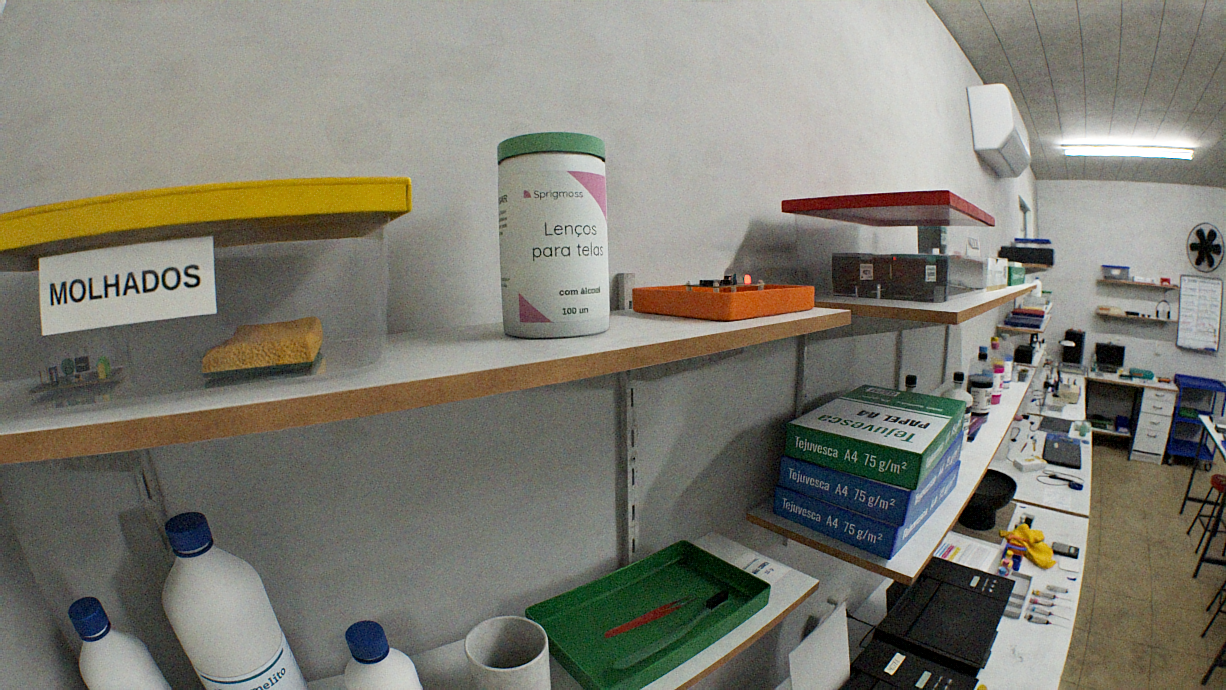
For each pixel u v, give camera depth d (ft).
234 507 1.072
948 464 2.114
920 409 2.238
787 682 3.186
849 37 2.808
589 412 1.773
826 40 2.606
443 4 1.282
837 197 1.939
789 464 2.229
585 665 1.363
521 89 1.483
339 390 0.674
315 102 1.116
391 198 0.720
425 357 0.929
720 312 1.334
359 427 1.294
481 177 1.444
